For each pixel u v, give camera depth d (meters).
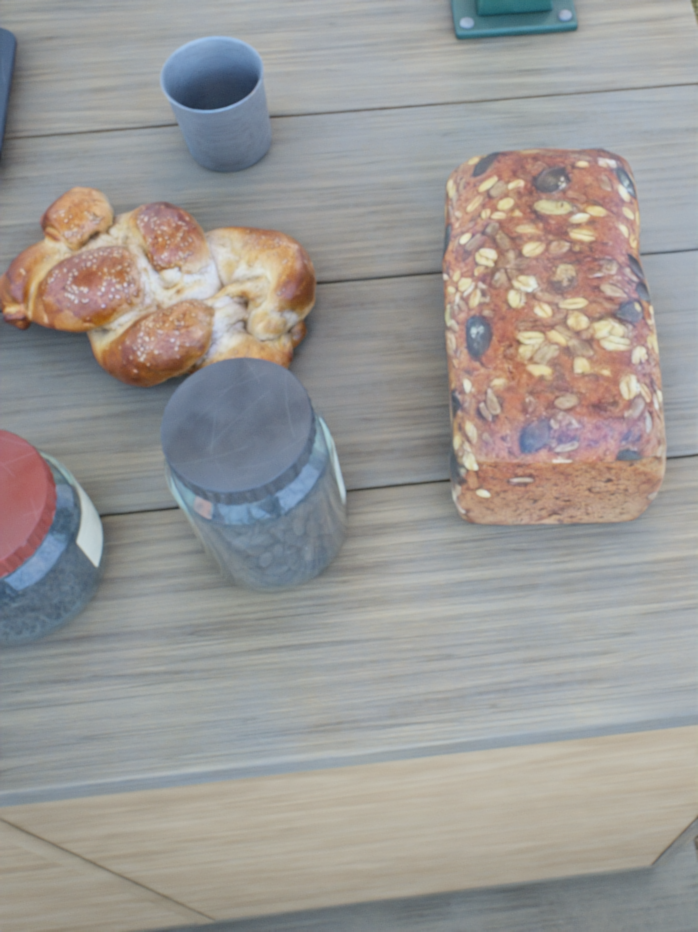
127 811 0.752
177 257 0.784
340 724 0.685
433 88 0.961
